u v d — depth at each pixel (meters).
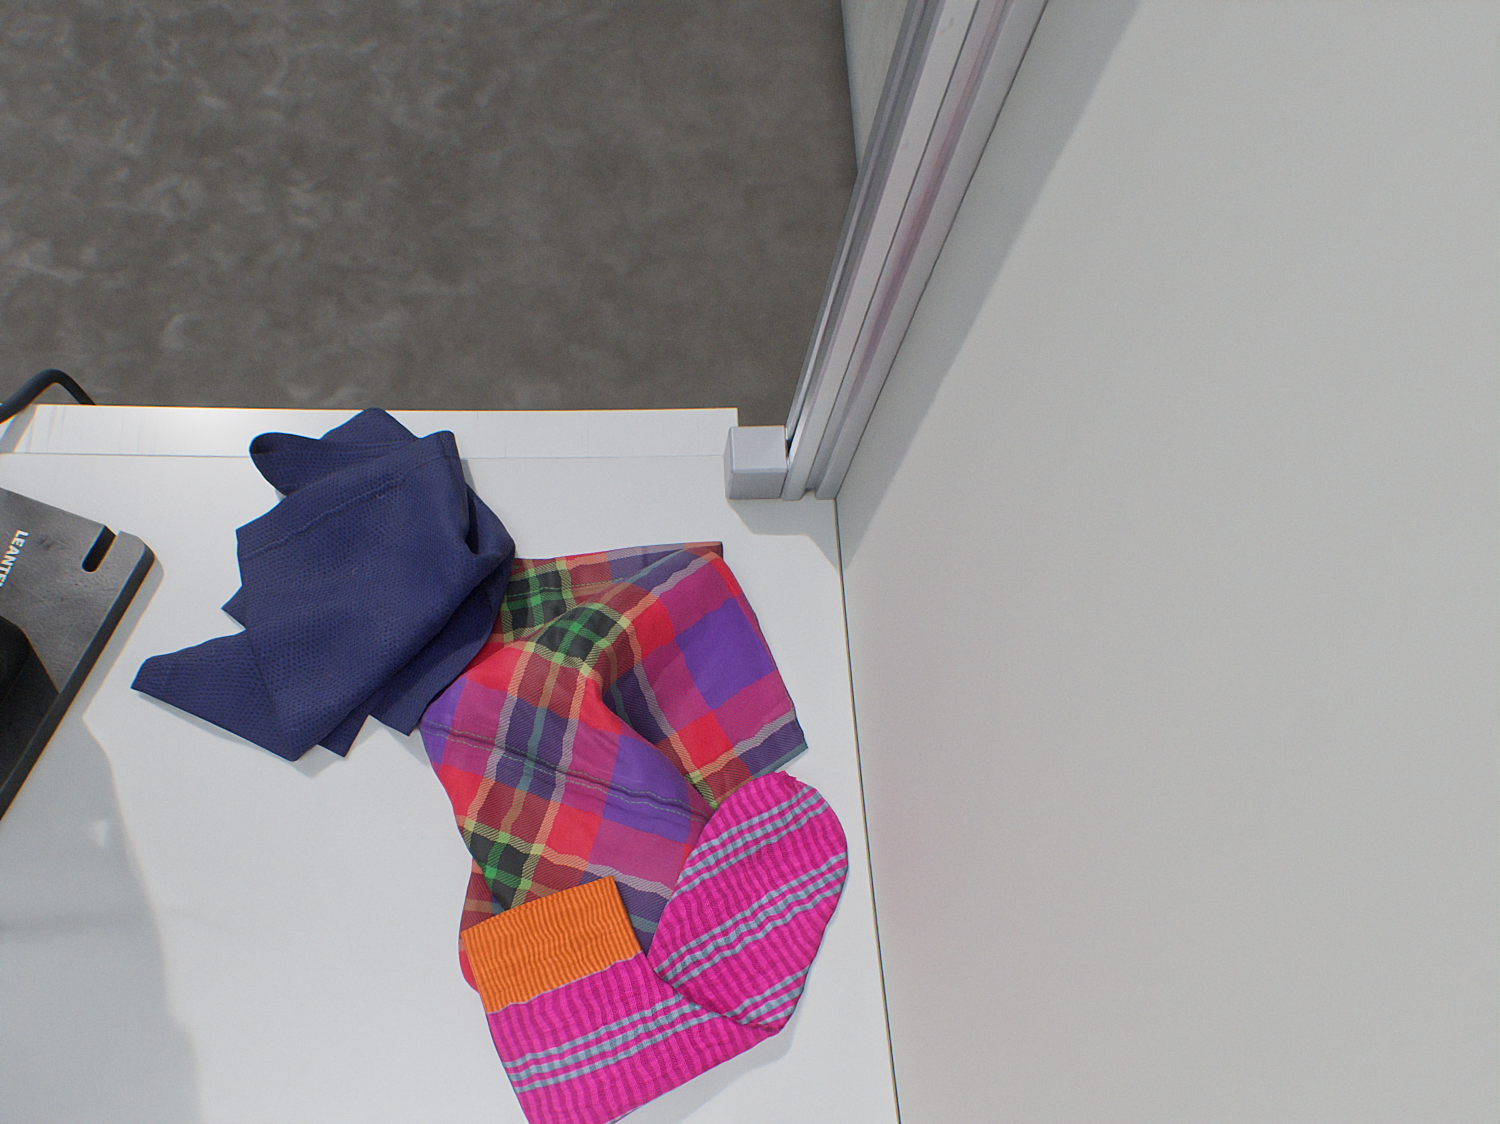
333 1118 0.407
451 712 0.431
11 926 0.429
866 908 0.435
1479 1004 0.140
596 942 0.408
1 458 0.496
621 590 0.444
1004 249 0.291
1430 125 0.147
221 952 0.426
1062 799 0.255
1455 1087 0.144
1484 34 0.139
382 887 0.435
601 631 0.425
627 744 0.412
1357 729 0.159
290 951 0.426
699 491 0.498
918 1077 0.382
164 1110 0.407
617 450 0.508
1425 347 0.147
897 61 0.301
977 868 0.313
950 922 0.340
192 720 0.457
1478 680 0.138
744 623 0.464
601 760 0.416
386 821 0.444
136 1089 0.410
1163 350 0.210
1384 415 0.154
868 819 0.442
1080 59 0.249
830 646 0.473
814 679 0.467
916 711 0.371
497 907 0.424
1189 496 0.201
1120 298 0.227
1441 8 0.145
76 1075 0.411
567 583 0.478
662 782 0.418
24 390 0.505
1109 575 0.231
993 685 0.297
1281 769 0.175
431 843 0.441
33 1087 0.410
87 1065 0.412
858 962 0.428
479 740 0.434
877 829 0.428
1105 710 0.233
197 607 0.474
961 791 0.325
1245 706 0.184
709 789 0.448
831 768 0.454
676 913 0.415
